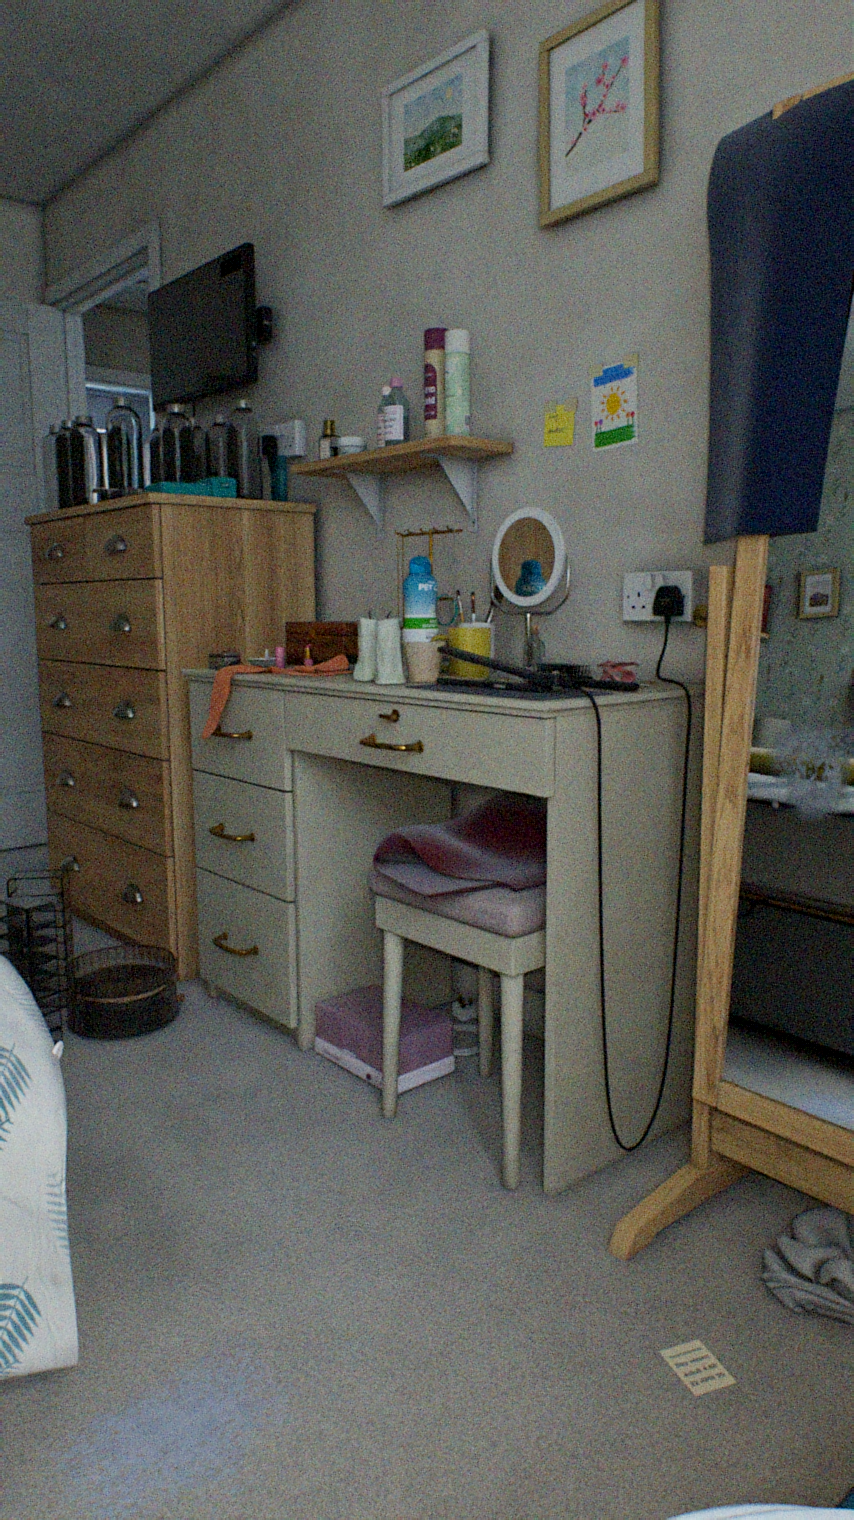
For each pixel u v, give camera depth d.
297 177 2.524
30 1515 1.015
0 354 3.601
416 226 2.211
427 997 2.276
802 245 1.316
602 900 1.522
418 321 2.234
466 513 2.173
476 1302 1.322
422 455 2.053
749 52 1.593
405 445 2.043
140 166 3.134
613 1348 1.239
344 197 2.390
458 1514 1.014
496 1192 1.569
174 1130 1.759
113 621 2.449
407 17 2.173
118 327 5.009
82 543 2.603
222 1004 2.315
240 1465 1.073
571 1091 1.559
